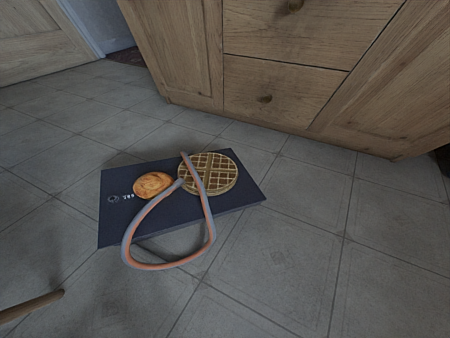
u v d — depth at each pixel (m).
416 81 0.363
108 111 0.824
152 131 0.720
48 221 0.455
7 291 0.354
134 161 0.603
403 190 0.527
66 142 0.670
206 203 0.360
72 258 0.396
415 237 0.432
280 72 0.467
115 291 0.355
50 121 0.765
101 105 0.861
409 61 0.340
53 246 0.413
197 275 0.375
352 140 0.574
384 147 0.546
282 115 0.603
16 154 0.623
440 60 0.321
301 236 0.432
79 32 1.162
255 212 0.475
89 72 1.153
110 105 0.862
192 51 0.523
